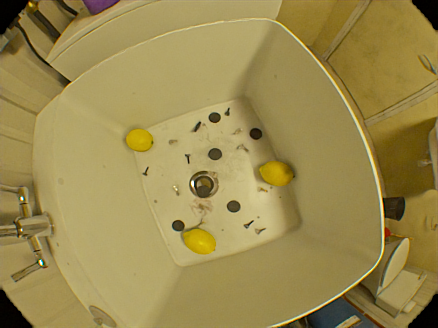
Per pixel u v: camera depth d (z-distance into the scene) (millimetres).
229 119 497
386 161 932
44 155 166
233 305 204
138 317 157
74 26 146
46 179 160
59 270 135
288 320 127
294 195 452
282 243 392
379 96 789
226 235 443
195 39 231
